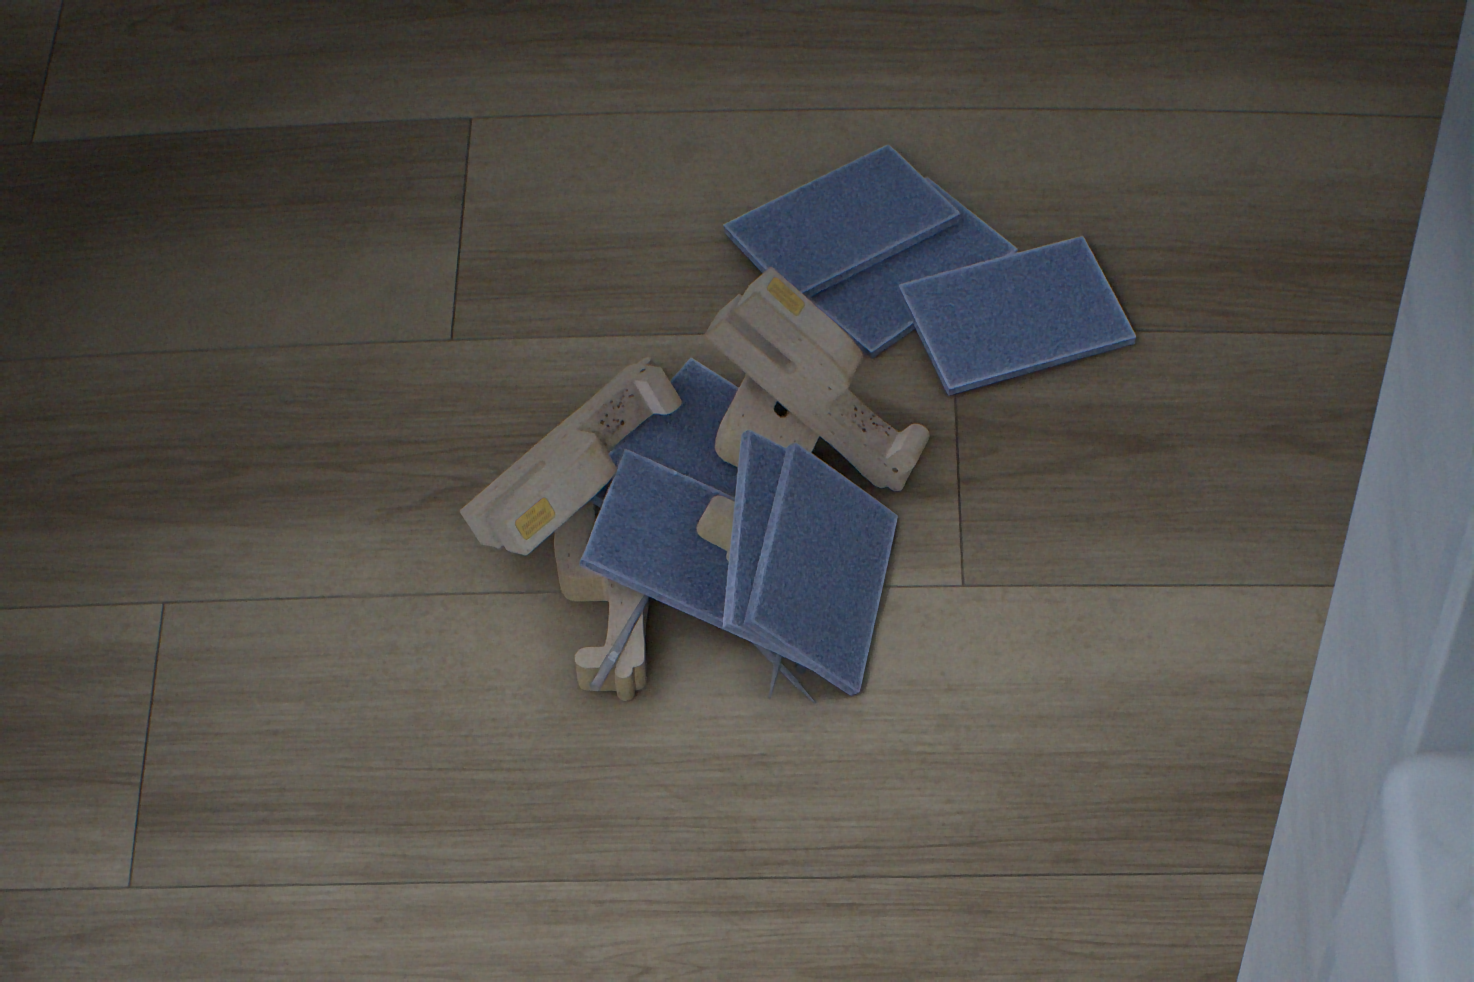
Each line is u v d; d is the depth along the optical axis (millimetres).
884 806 1960
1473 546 1005
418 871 1940
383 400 2116
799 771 1972
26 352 2144
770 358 2011
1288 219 2191
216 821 1959
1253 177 2211
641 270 2169
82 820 1960
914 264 2160
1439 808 703
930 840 1948
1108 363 2127
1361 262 2172
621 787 1968
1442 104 2249
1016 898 1929
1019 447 2092
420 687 2004
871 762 1975
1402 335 1091
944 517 2065
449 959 1911
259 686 2006
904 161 2199
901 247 2155
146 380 2129
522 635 2023
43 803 1966
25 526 2071
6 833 1956
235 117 2249
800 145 2225
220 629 2028
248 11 2304
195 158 2230
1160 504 2069
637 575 1983
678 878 1937
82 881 1939
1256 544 2054
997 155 2220
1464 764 710
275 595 2040
